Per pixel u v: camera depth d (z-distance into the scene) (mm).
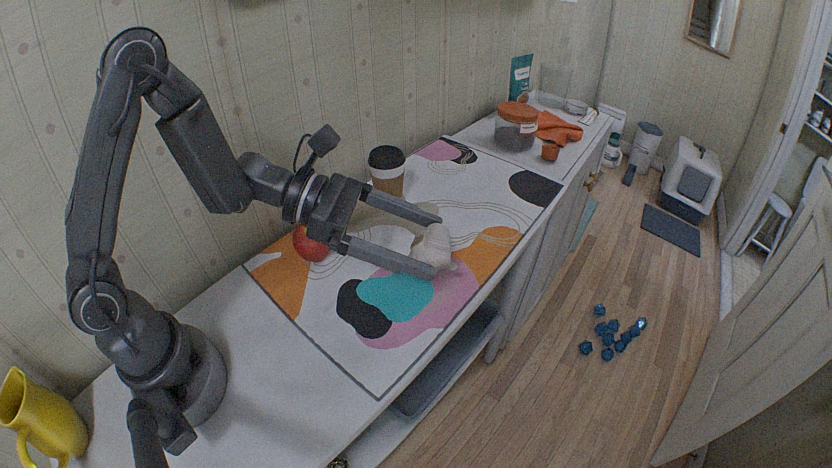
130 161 337
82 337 339
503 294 961
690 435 709
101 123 177
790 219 1332
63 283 296
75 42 203
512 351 1277
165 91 215
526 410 1092
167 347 309
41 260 258
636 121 2229
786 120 958
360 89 612
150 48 184
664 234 1728
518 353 1269
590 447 953
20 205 213
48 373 285
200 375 350
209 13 328
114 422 314
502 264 545
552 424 1041
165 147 373
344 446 352
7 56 132
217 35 355
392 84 670
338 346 441
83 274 207
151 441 163
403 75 681
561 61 1403
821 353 295
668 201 1862
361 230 608
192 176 290
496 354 1273
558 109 1090
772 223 1418
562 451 960
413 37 645
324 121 584
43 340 275
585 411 1060
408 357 430
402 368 418
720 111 1666
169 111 226
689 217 1795
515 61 888
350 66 565
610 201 1978
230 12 350
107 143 188
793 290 551
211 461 308
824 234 454
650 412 1007
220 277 544
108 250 220
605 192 2050
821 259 436
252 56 414
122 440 298
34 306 257
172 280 462
